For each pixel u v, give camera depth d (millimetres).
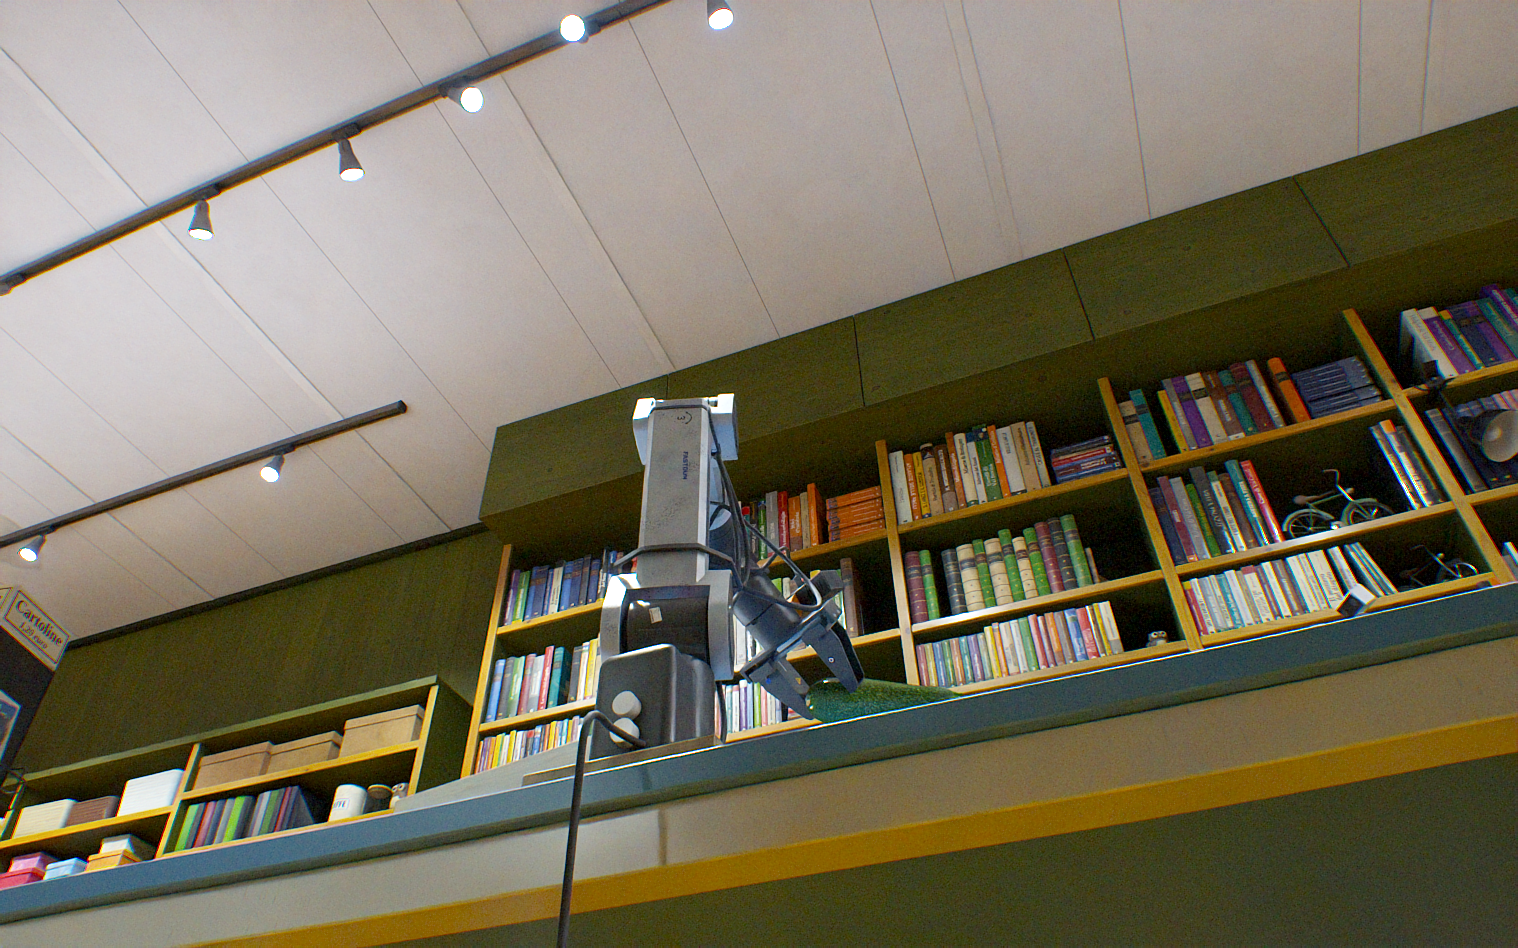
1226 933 772
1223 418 2907
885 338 3353
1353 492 2693
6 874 3751
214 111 2953
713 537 1144
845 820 557
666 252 3311
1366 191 2966
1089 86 2921
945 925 752
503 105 2943
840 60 2863
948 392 3175
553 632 3437
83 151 3026
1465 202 2806
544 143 3037
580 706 3114
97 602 4652
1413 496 2553
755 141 3036
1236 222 3084
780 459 3385
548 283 3397
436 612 4071
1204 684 521
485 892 613
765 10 2762
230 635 4475
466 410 3808
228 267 3345
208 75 2874
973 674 2712
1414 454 2620
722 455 984
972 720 555
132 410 3798
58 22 2757
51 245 3272
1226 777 506
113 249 3288
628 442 3519
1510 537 2563
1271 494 2959
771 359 3506
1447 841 660
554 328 3532
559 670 3261
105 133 2995
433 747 3361
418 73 2881
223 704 4211
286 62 2852
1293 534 2912
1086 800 522
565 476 3533
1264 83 2911
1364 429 2772
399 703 3549
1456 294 2913
